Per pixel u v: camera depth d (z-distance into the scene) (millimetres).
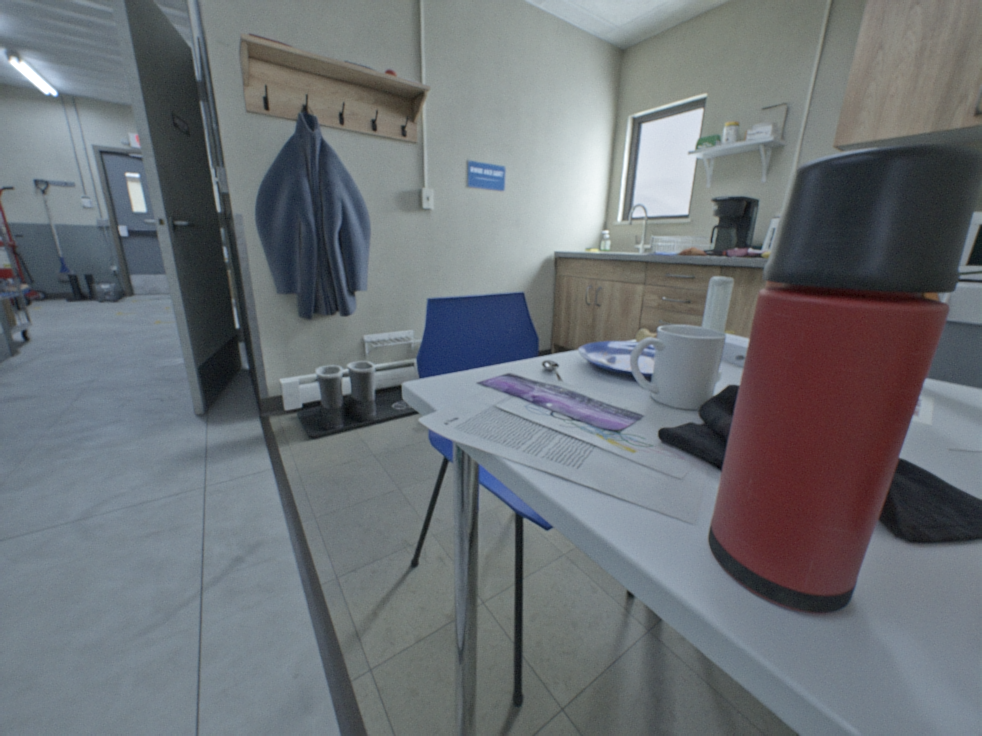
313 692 827
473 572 611
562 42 2669
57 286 5638
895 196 161
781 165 2280
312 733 757
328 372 2013
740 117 2418
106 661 874
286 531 1282
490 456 377
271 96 1806
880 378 176
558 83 2728
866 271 169
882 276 167
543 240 2983
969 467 373
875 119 1722
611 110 3075
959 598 228
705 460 371
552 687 849
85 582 1071
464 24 2258
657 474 345
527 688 846
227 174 1795
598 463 360
